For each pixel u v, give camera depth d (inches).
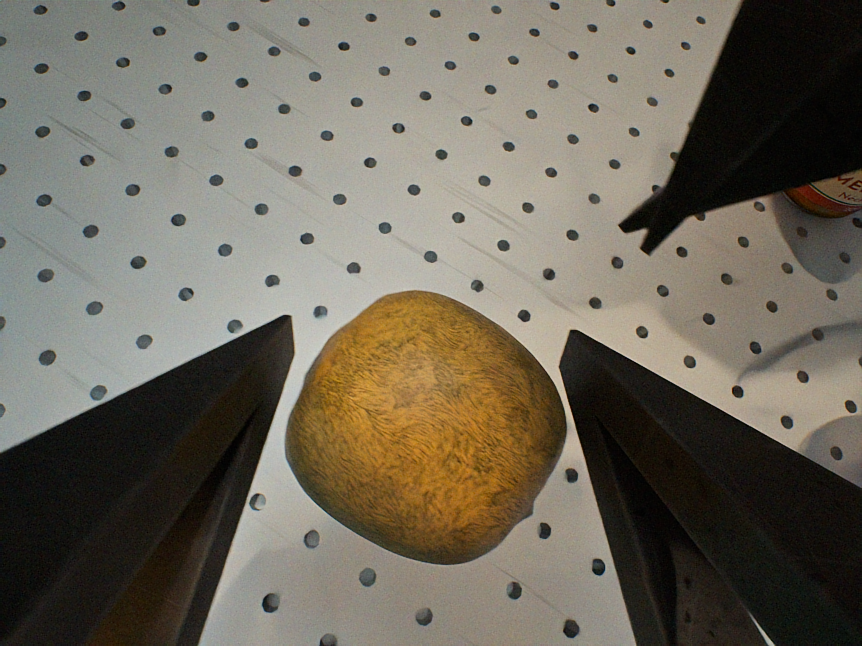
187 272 9.39
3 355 8.56
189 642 2.93
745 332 10.46
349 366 3.53
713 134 2.20
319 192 10.23
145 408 2.73
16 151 9.70
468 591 8.34
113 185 9.73
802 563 2.06
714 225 11.18
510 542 8.65
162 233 9.56
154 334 8.97
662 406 3.13
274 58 11.09
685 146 2.30
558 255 10.47
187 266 9.42
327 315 9.47
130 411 2.69
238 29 11.42
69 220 9.41
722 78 2.06
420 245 10.15
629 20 12.78
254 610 7.88
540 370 3.94
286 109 10.91
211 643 7.68
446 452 3.42
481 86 11.56
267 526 8.26
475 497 3.52
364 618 8.04
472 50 11.85
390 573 8.28
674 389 3.33
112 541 2.05
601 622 8.44
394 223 10.23
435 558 3.80
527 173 10.99
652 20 12.88
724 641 2.95
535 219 10.66
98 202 9.59
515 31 12.19
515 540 8.67
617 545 3.45
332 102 10.93
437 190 10.58
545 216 10.72
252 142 10.54
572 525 8.86
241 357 3.36
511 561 8.56
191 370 3.13
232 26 11.34
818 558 2.08
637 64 12.36
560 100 11.72
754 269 10.96
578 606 8.48
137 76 10.53
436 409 3.43
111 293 9.10
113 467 2.29
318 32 11.45
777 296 10.82
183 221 9.98
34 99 10.08
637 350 10.03
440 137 11.00
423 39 11.77
